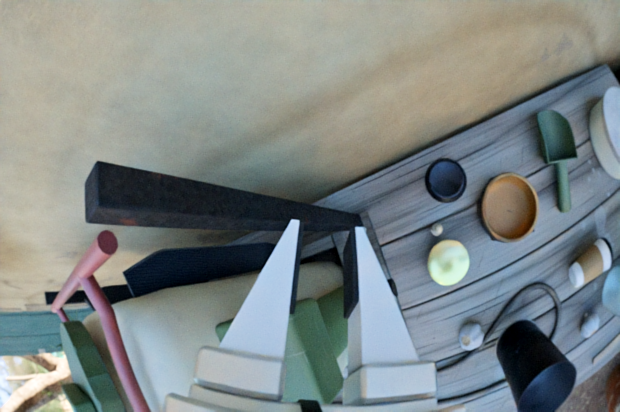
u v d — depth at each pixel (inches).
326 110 10.52
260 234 23.81
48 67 3.19
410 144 17.37
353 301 3.28
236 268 13.08
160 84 6.04
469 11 6.04
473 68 9.74
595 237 10.45
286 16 5.52
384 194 19.19
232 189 7.32
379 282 3.43
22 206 6.50
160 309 6.77
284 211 9.50
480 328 14.60
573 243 11.67
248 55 6.44
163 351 5.73
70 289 6.01
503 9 5.74
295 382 5.75
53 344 37.00
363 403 2.24
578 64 9.84
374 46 7.46
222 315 7.69
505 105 15.15
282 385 2.29
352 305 3.35
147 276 8.52
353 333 3.24
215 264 11.77
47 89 3.68
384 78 9.37
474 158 16.23
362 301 3.20
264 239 23.57
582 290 10.62
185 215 5.49
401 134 15.24
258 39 6.00
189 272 10.43
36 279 14.92
